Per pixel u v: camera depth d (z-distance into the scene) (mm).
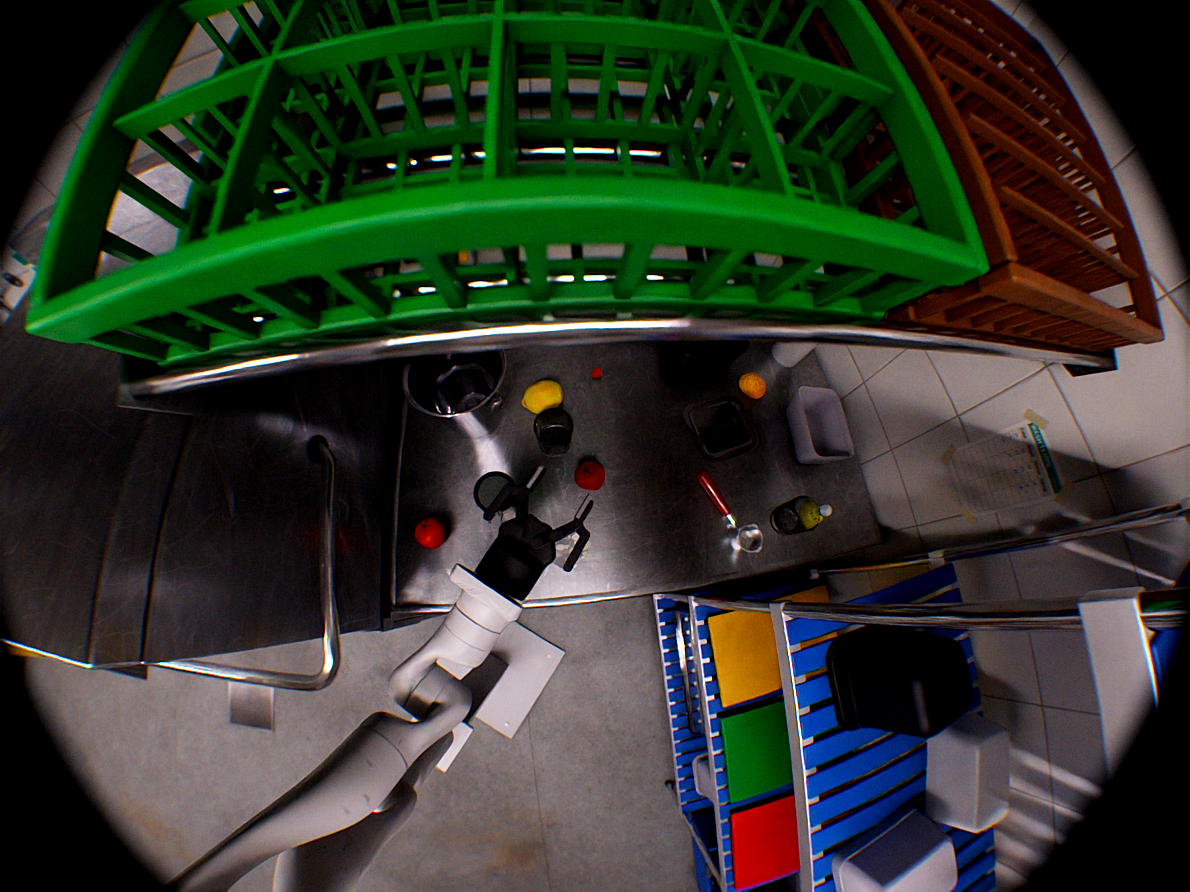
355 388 609
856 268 149
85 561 149
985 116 174
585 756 1203
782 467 801
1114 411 265
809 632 463
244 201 100
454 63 124
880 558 764
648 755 1215
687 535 724
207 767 933
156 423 215
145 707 969
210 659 1149
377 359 162
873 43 127
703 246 122
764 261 780
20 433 176
